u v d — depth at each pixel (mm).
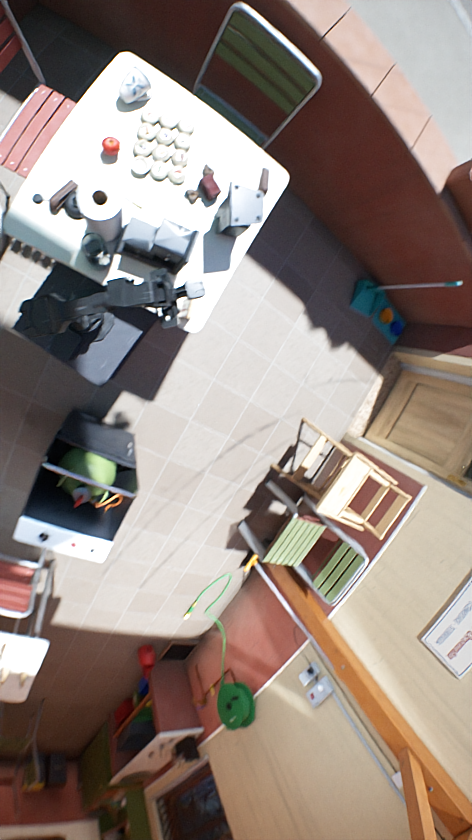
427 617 1392
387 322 2341
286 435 2331
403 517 1811
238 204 790
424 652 1302
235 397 2048
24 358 1447
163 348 1749
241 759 1724
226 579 2636
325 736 1420
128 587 2230
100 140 725
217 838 1534
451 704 1053
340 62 748
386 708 1211
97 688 2540
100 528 1274
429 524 1648
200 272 1005
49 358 1504
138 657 2585
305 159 1371
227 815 1482
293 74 814
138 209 852
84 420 1478
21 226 731
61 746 2734
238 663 2293
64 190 728
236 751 1798
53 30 866
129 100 681
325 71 823
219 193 903
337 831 990
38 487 1254
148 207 862
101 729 2870
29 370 1478
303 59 745
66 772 2737
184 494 2143
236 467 2244
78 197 609
